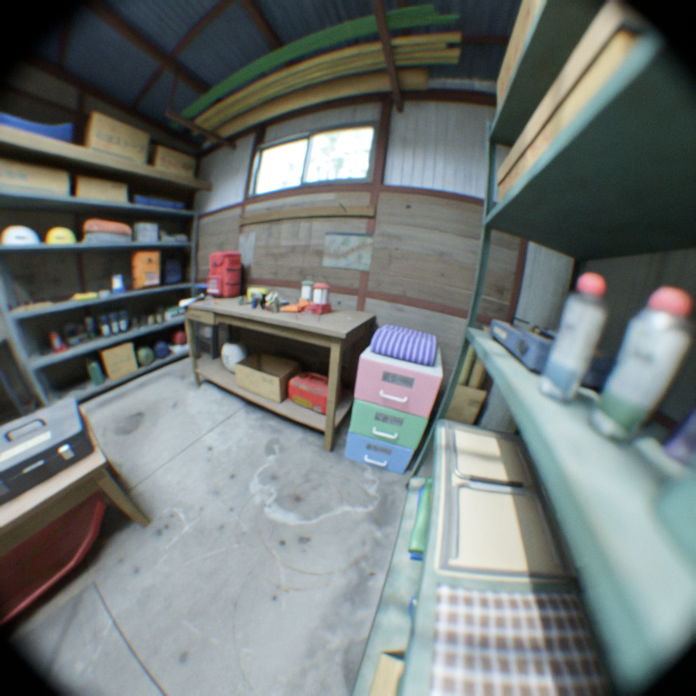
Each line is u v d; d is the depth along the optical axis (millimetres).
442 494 498
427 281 1266
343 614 411
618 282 306
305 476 1061
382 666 206
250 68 483
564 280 592
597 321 166
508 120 302
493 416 1154
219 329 2078
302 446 1280
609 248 276
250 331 1909
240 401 1599
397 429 1043
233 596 396
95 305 1127
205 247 1813
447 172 1020
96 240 822
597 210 191
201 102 640
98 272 1074
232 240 1663
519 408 241
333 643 311
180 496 715
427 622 189
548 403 227
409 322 1395
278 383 1322
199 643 219
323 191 1265
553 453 140
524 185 249
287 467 1098
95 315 1148
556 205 254
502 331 500
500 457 626
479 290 664
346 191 1220
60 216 598
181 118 713
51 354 701
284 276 1600
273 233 1508
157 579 339
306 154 1199
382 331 1058
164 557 424
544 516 346
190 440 1082
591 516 68
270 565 556
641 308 234
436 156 995
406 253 1252
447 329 1318
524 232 473
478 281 655
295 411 1340
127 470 693
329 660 260
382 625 339
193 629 248
